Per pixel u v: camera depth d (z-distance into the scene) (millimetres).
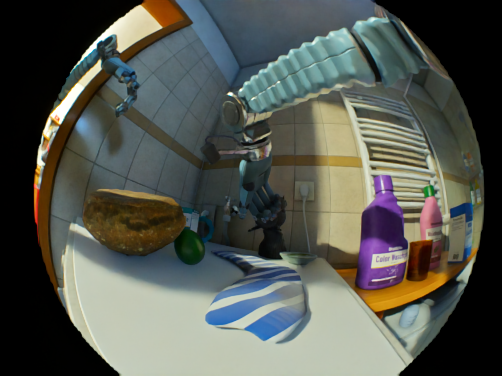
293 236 529
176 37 310
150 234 131
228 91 943
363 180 494
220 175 714
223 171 715
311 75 95
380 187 260
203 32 460
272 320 70
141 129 378
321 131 611
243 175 265
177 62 419
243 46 809
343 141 564
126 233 105
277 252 366
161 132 478
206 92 707
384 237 209
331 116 617
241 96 162
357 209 476
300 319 74
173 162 571
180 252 181
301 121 661
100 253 85
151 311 54
